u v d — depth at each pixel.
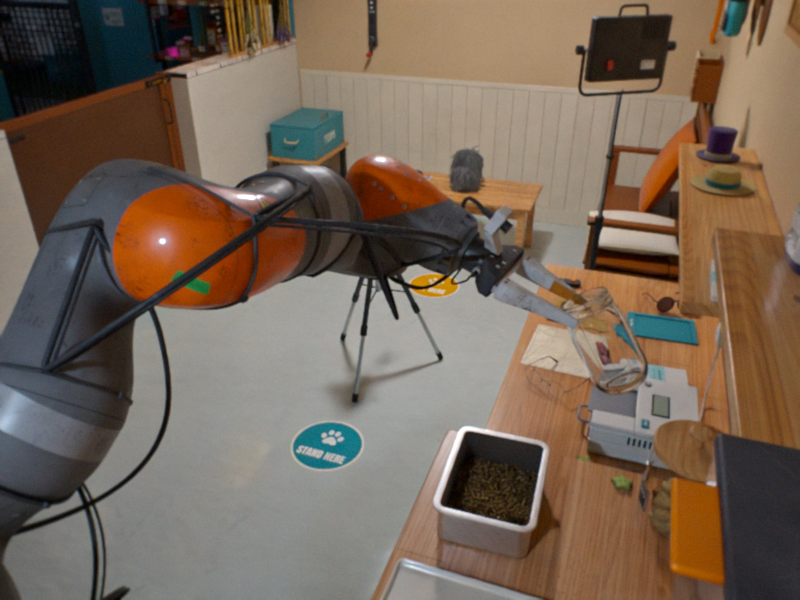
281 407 2.824
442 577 1.034
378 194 0.925
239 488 2.422
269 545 2.201
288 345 3.235
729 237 0.938
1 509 0.606
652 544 1.093
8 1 6.003
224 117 3.919
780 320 0.744
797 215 0.846
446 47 4.223
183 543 2.209
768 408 0.610
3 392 0.572
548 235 4.351
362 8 4.290
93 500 0.718
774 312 0.759
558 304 2.043
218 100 3.836
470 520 1.045
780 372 0.659
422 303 3.585
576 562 1.063
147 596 2.036
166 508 2.341
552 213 4.490
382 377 3.006
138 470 0.713
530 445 1.199
